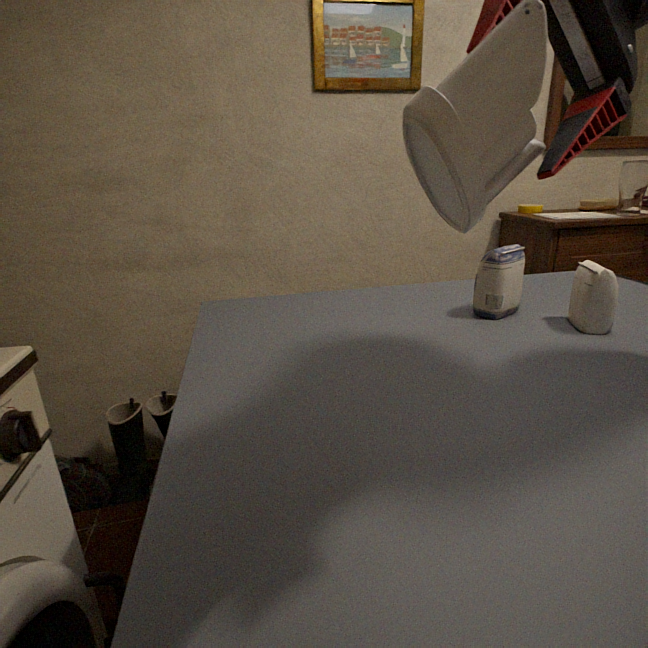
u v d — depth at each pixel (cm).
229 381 64.8
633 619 29.8
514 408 55.6
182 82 125.1
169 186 133.7
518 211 151.4
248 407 57.7
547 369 65.7
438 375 64.8
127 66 121.5
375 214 148.2
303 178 140.0
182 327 149.3
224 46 124.0
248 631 29.8
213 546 36.6
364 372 66.4
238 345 77.9
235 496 42.1
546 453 47.0
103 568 100.4
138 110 125.5
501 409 55.5
